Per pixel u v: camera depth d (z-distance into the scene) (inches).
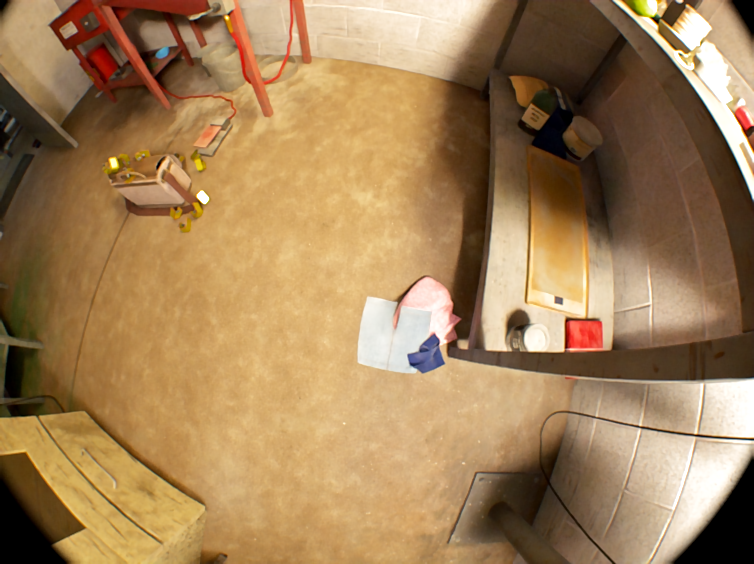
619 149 31.19
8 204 40.20
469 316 34.95
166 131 46.67
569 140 33.61
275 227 38.85
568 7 26.80
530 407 30.12
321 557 21.35
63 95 48.78
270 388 30.84
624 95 28.89
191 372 30.68
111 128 48.60
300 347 32.99
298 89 50.28
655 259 21.98
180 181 37.51
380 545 22.60
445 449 28.41
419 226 39.50
